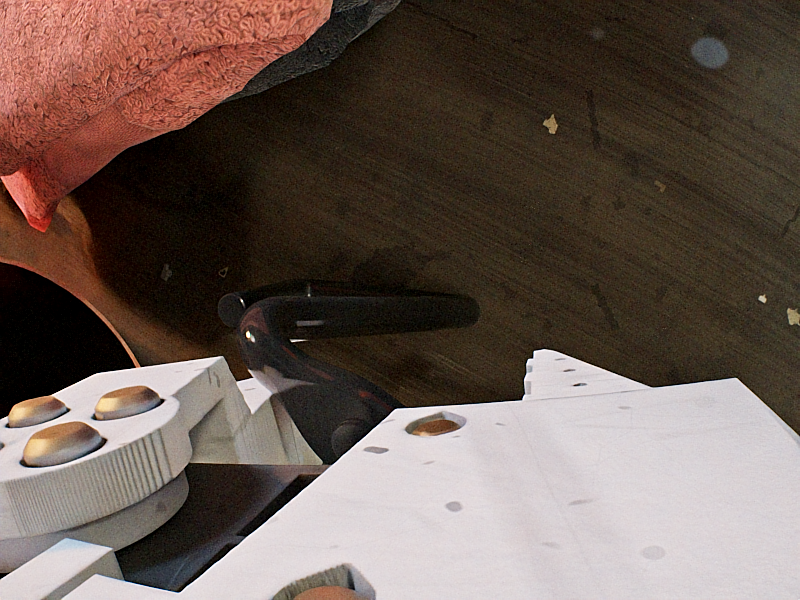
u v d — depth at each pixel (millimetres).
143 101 125
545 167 139
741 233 125
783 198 120
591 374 73
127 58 100
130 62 101
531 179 140
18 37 109
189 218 175
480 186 145
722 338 130
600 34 128
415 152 149
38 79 110
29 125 118
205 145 169
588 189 136
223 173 168
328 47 142
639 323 137
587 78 132
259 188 165
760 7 114
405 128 149
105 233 187
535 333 146
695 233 129
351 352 164
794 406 126
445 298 131
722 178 125
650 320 136
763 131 119
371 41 148
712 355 132
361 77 150
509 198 143
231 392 63
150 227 180
